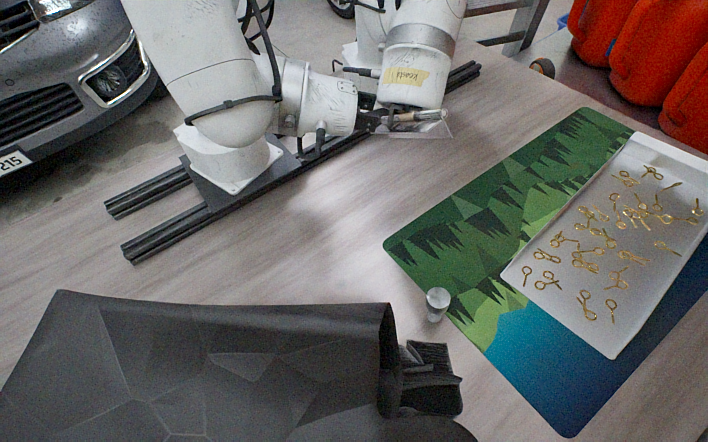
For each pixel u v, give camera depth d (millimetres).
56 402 312
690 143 755
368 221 626
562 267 544
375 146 736
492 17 2761
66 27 1372
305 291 556
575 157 676
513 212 612
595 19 928
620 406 435
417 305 529
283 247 607
